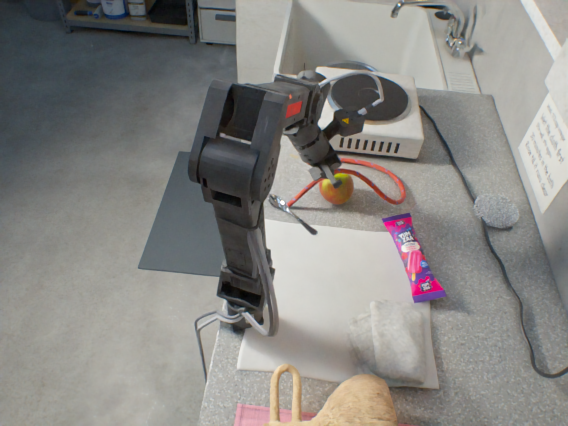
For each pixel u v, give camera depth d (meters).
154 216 2.141
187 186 2.262
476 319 0.820
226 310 0.811
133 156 2.404
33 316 1.779
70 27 3.273
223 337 0.777
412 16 1.759
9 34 3.178
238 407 0.701
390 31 1.808
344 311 0.819
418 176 1.059
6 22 3.288
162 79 2.883
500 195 1.030
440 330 0.803
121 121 2.591
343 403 0.626
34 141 2.450
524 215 0.993
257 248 0.565
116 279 1.907
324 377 0.738
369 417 0.603
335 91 1.113
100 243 2.025
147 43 3.165
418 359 0.731
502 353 0.778
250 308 0.748
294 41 1.863
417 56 1.741
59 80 2.833
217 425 0.683
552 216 0.924
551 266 0.907
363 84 1.138
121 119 2.603
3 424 1.515
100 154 2.404
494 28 1.333
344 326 0.800
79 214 2.129
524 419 0.707
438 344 0.785
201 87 2.843
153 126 2.574
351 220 0.962
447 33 1.572
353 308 0.824
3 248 1.984
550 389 0.740
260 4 1.861
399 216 0.947
